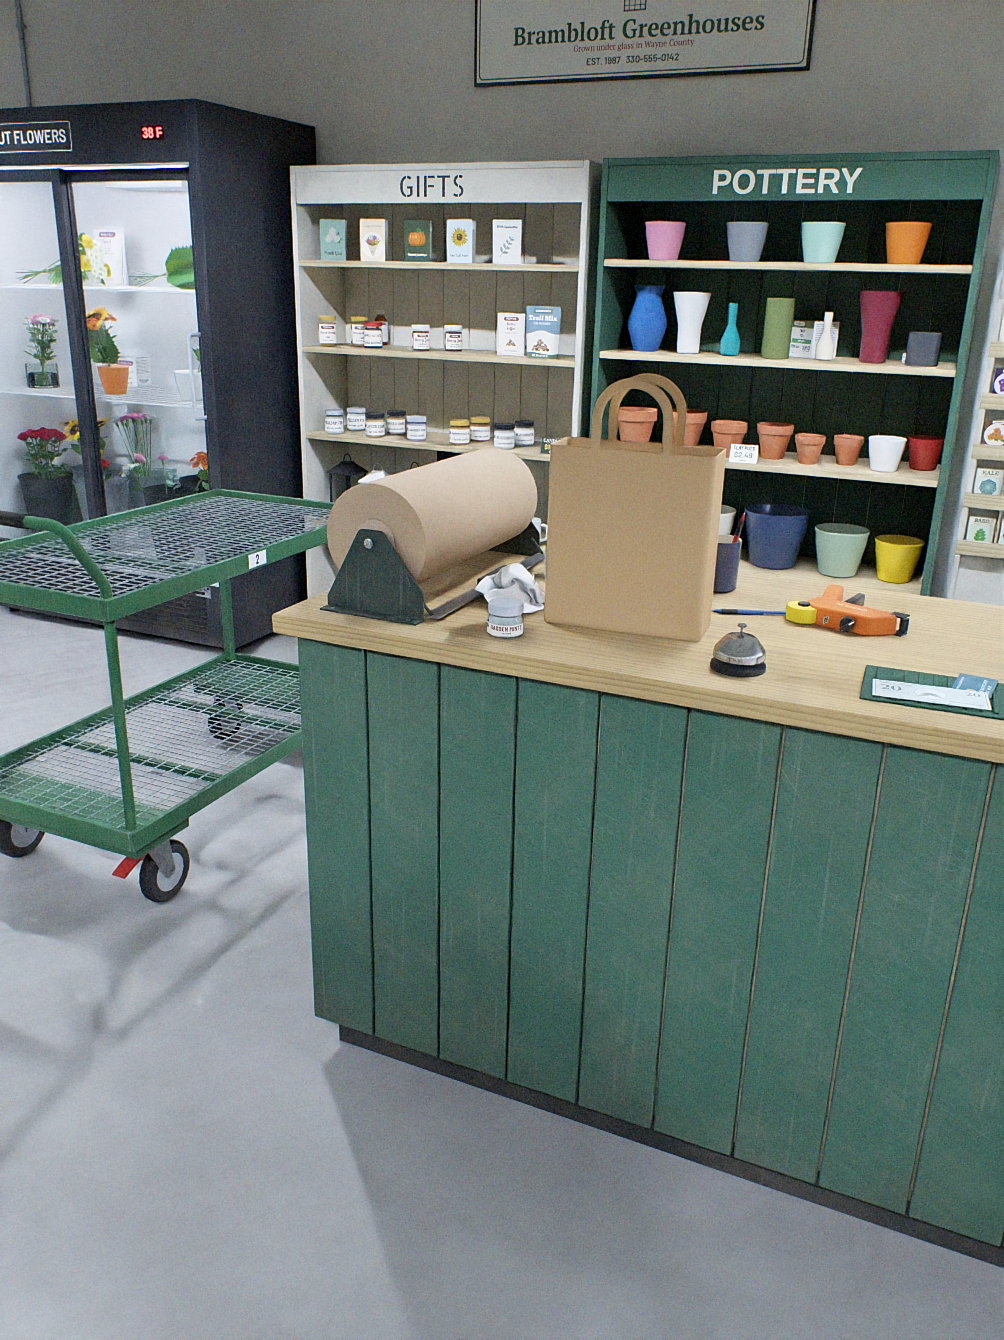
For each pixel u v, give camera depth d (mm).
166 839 2539
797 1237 1749
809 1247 1731
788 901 1615
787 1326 1599
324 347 4186
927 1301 1644
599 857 1730
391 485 1782
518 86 3913
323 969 2068
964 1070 1579
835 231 3358
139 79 4549
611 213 3594
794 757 1542
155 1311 1597
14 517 2134
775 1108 1736
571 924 1793
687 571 1703
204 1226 1741
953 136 3406
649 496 1686
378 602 1826
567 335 4101
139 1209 1770
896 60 3408
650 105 3748
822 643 1745
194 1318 1588
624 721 1637
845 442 3579
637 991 1779
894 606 1958
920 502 3760
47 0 4618
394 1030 2038
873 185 3206
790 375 3811
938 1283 1674
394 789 1862
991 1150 1600
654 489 1680
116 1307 1602
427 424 4461
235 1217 1759
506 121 3969
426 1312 1606
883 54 3417
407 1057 2108
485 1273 1671
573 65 3797
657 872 1694
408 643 1726
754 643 1589
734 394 3910
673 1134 1838
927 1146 1643
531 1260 1696
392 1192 1815
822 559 3703
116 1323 1577
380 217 4270
